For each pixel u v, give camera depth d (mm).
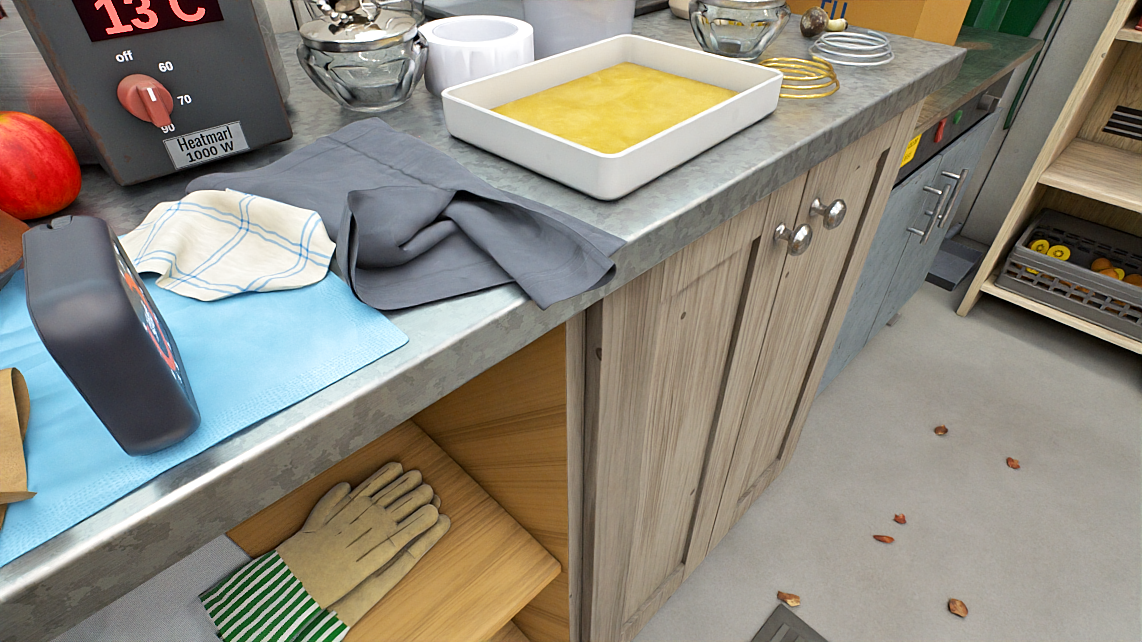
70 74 352
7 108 395
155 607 638
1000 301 1823
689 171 448
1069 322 1573
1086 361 1623
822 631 1070
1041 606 1110
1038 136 1825
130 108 366
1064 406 1495
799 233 584
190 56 390
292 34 713
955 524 1238
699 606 1101
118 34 359
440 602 650
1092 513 1263
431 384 303
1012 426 1443
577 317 453
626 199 414
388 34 480
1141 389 1545
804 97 550
